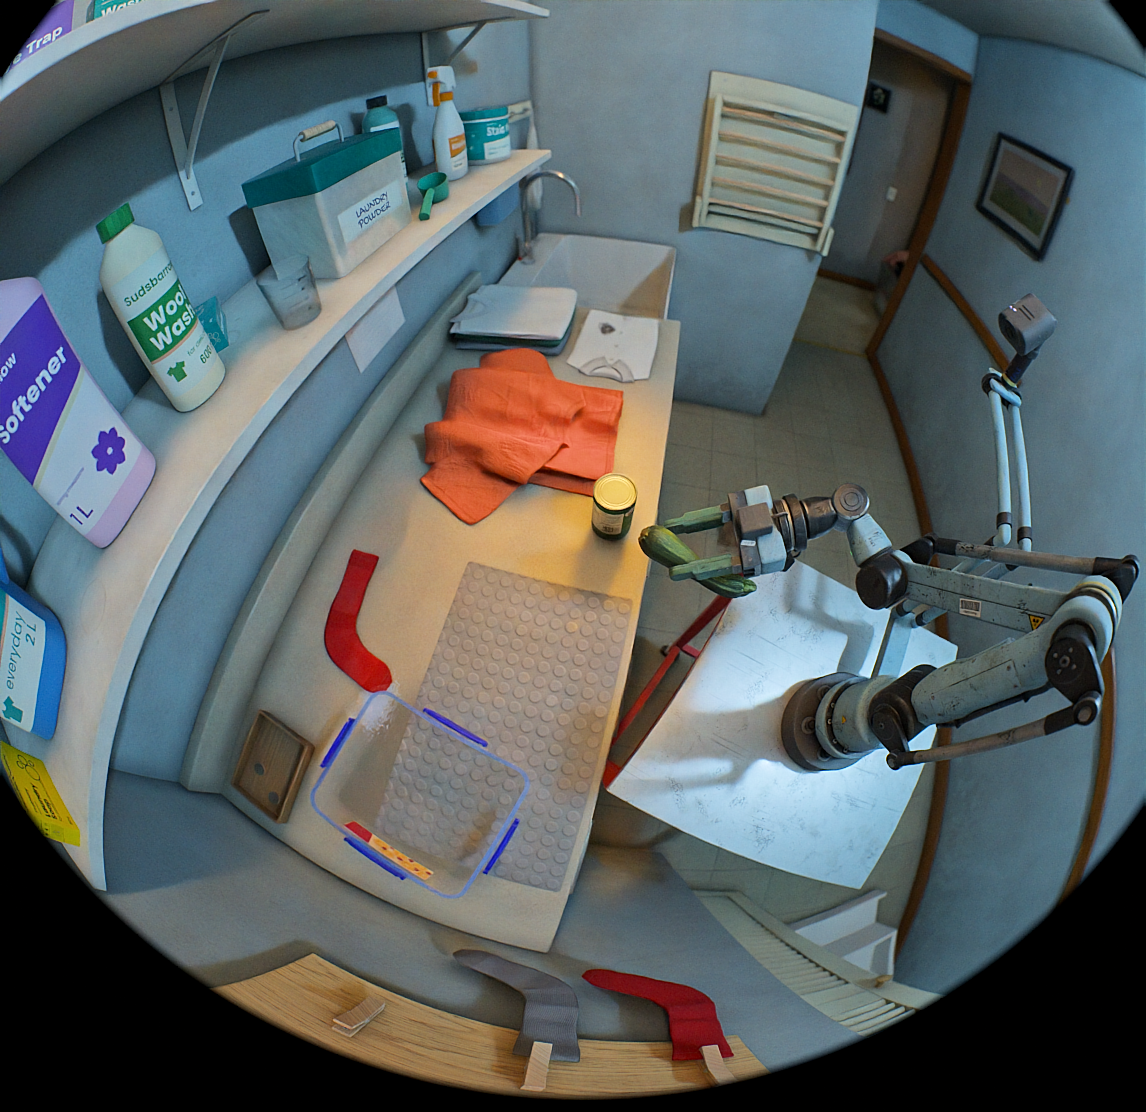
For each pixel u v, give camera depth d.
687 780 0.430
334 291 0.417
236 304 0.422
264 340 0.360
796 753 0.416
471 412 0.898
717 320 1.823
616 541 0.730
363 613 0.619
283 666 0.531
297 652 0.553
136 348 0.225
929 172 2.277
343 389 0.755
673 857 0.858
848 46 0.804
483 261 1.266
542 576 0.684
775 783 0.411
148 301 0.209
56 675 0.084
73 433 0.146
